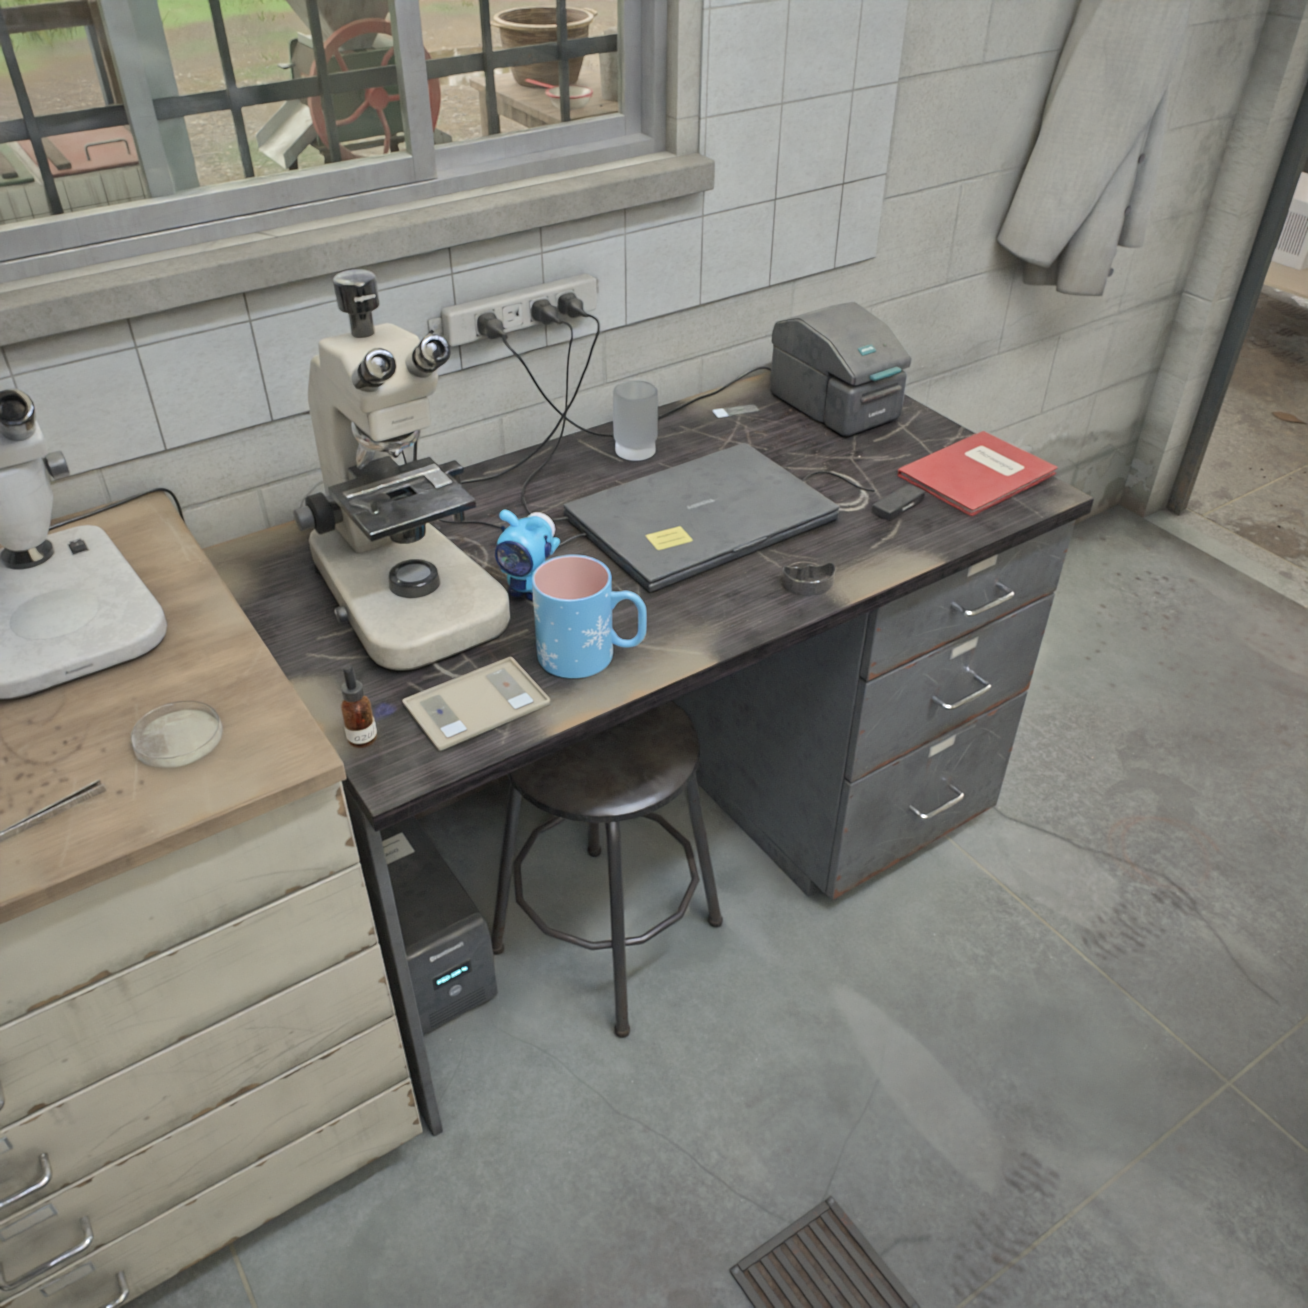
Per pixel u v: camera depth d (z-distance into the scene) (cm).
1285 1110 181.4
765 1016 194.2
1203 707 254.3
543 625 142.0
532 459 187.6
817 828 201.8
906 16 191.3
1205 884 216.2
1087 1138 177.8
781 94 184.9
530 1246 165.1
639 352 197.3
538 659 147.8
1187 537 306.2
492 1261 163.5
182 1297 159.5
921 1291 160.6
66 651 128.5
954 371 247.6
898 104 200.2
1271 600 284.8
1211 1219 168.3
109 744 121.7
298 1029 141.4
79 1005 119.7
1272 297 430.5
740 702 208.9
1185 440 303.8
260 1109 145.5
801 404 198.5
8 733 123.0
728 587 160.7
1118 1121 179.9
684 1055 188.5
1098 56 205.3
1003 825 227.4
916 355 237.9
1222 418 357.3
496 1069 186.4
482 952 186.6
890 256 218.6
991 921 209.5
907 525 173.0
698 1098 182.7
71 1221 136.7
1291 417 357.6
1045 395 271.3
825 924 208.8
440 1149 176.1
